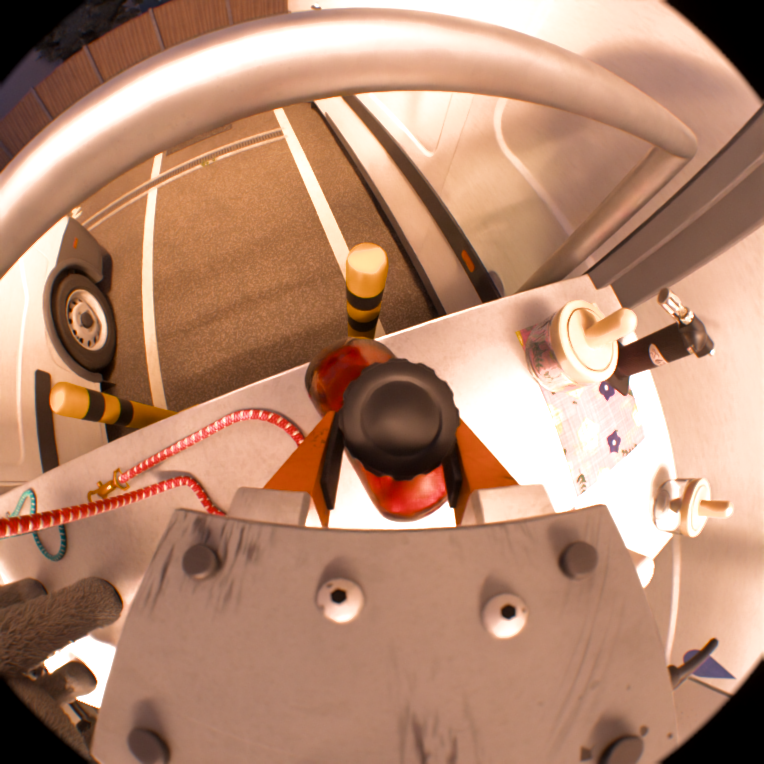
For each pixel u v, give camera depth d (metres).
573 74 0.067
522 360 0.311
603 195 0.433
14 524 0.062
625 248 0.267
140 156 0.062
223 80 0.051
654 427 0.309
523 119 0.504
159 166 2.005
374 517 0.266
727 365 0.277
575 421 0.299
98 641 0.180
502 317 0.321
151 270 1.739
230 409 0.278
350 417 0.074
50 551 0.204
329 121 1.833
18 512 0.199
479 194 0.825
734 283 0.220
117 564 0.223
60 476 0.235
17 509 0.197
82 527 0.226
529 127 0.505
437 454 0.074
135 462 0.256
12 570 0.165
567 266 0.369
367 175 1.647
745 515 0.218
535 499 0.056
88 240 1.277
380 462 0.072
